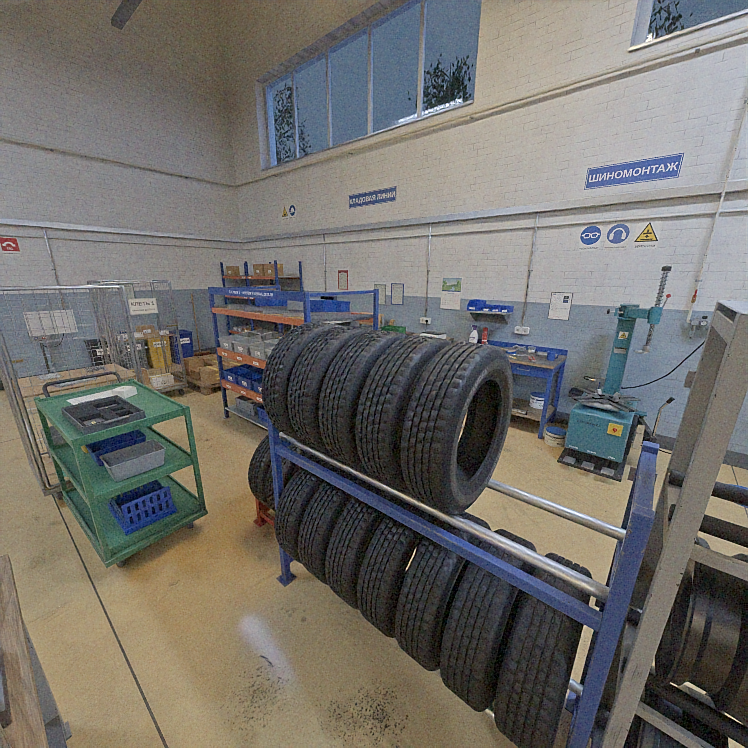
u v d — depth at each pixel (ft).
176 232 22.194
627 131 10.651
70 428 6.314
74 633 5.692
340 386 4.113
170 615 5.998
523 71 12.040
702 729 3.066
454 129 13.980
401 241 16.753
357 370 4.096
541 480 9.989
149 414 6.956
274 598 6.321
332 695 4.870
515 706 3.356
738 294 9.894
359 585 4.632
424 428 3.350
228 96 22.902
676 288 10.719
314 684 5.000
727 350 2.046
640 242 11.022
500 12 12.095
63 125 17.379
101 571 6.876
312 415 4.528
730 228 9.712
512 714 3.385
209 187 23.187
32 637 5.626
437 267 15.820
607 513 8.618
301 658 5.337
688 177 10.023
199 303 24.150
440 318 16.302
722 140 9.450
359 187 17.657
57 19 16.539
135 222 20.434
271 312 11.123
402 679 5.066
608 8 10.323
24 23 15.794
